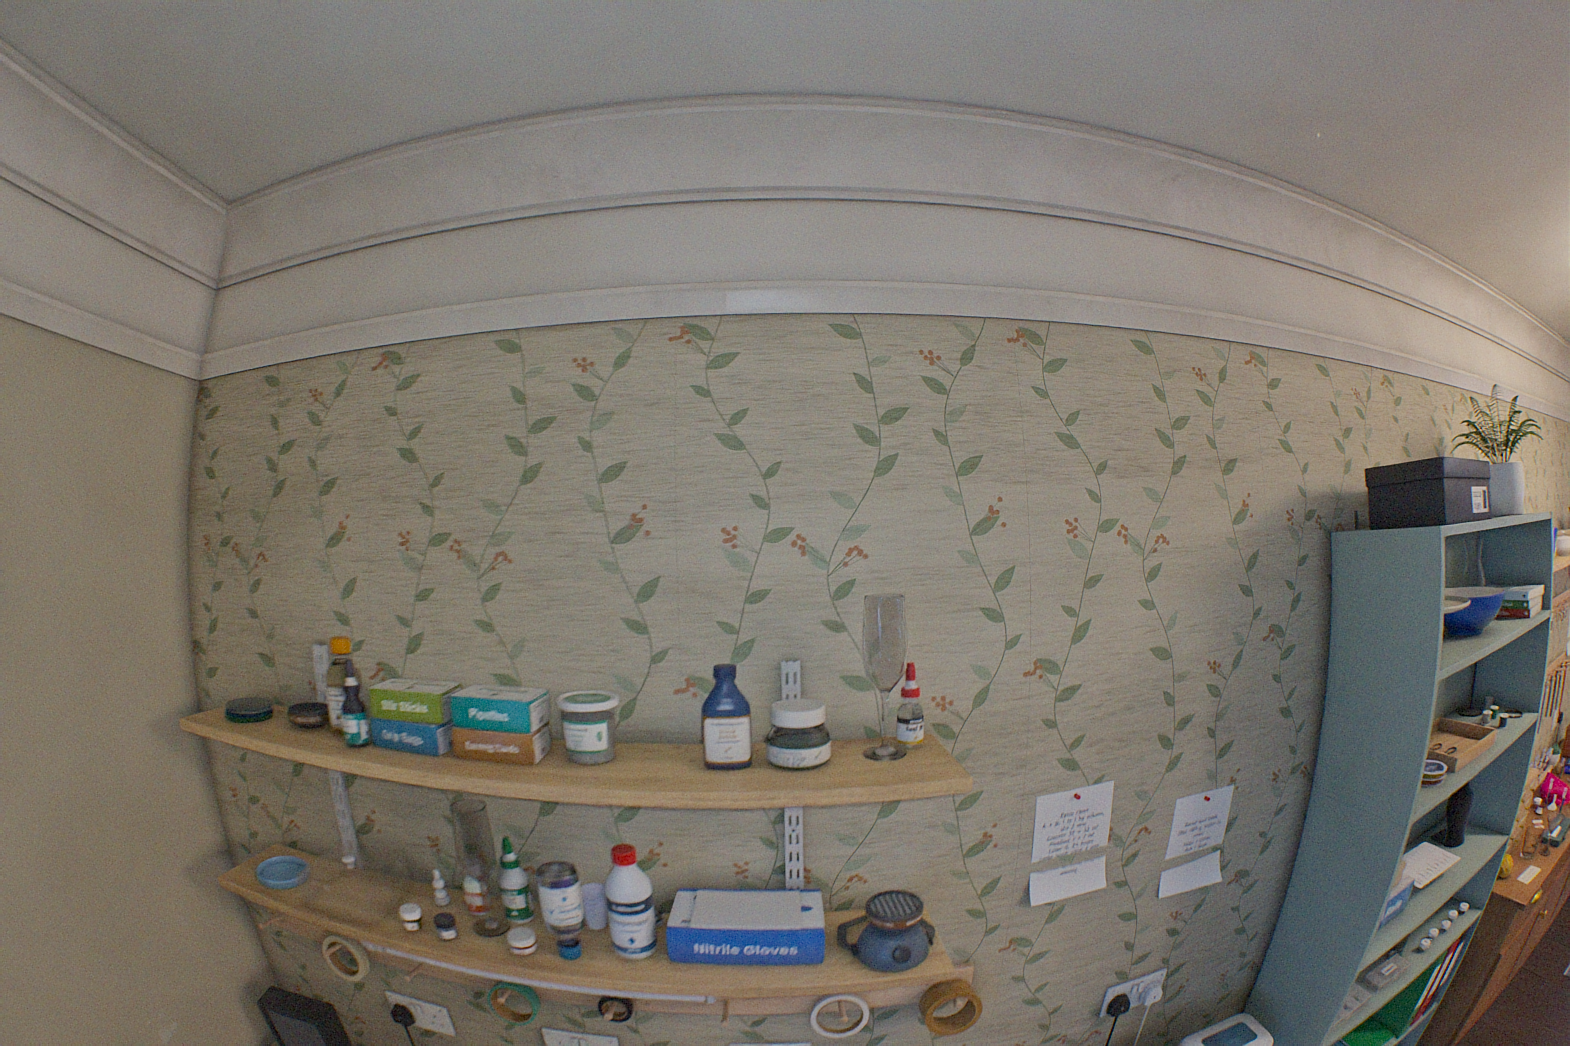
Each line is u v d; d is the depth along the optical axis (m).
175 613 0.799
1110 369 0.886
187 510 0.852
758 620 0.853
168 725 0.729
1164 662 0.853
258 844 0.806
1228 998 0.795
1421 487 0.649
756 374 0.878
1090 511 0.869
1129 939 0.814
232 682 0.831
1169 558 0.865
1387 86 0.432
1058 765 0.840
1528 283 0.686
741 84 0.758
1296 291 0.908
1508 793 0.581
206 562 0.846
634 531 0.860
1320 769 0.803
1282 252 0.896
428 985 0.794
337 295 0.884
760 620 0.853
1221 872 0.823
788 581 0.857
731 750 0.717
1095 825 0.832
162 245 0.690
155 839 0.608
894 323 0.886
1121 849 0.829
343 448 0.864
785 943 0.671
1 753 0.309
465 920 0.714
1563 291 0.593
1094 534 0.867
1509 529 0.738
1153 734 0.844
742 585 0.856
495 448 0.867
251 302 0.884
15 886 0.233
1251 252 0.903
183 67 0.413
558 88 0.726
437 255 0.890
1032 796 0.837
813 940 0.671
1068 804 0.835
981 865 0.828
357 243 0.882
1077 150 0.835
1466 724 0.680
